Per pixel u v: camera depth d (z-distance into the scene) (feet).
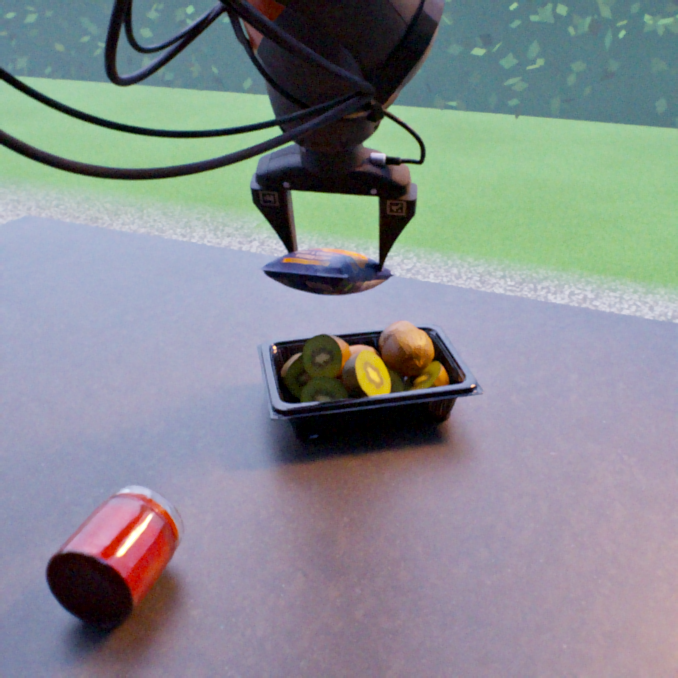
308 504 2.384
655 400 2.924
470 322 3.542
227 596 2.043
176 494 2.428
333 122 2.060
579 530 2.271
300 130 1.718
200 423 2.793
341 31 1.650
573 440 2.689
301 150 2.290
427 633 1.930
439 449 2.644
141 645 1.897
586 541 2.228
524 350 3.293
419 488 2.453
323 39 1.788
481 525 2.293
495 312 3.638
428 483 2.476
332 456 2.610
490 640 1.909
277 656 1.868
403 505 2.378
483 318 3.580
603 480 2.485
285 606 2.012
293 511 2.354
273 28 1.514
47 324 3.533
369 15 1.646
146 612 1.993
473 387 2.677
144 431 2.747
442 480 2.489
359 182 2.348
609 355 3.250
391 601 2.026
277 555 2.182
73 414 2.848
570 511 2.348
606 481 2.480
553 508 2.361
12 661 1.852
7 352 3.288
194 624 1.958
